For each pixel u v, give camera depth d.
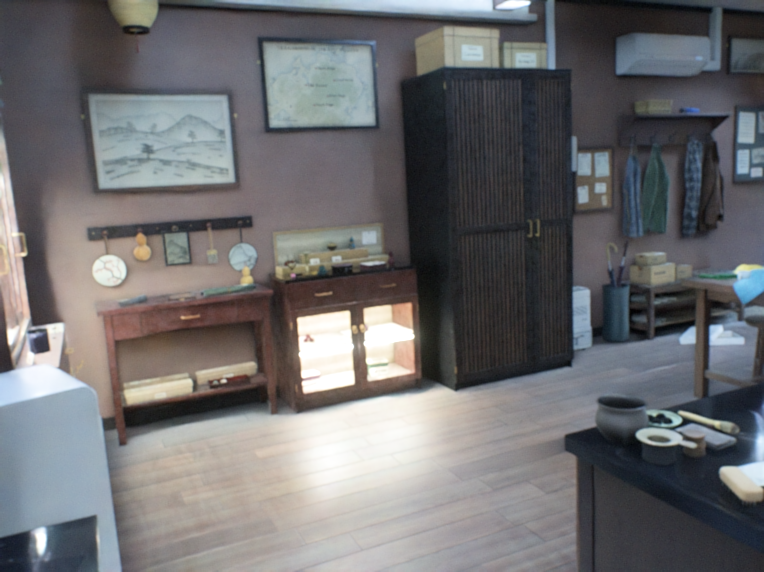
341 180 4.433
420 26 4.537
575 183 5.247
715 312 5.692
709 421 1.418
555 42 5.024
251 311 3.958
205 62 3.973
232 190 4.136
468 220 4.196
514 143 4.270
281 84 4.173
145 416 4.072
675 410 1.550
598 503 1.415
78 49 3.680
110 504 1.990
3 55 3.534
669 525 1.238
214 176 4.069
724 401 1.590
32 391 1.875
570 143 4.458
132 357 4.007
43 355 2.613
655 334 5.526
